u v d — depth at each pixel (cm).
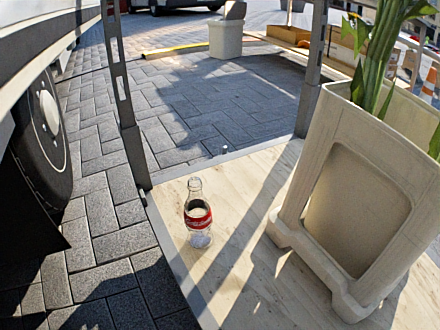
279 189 61.8
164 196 60.0
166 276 64.2
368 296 30.5
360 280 31.6
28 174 47.4
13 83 11.4
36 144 52.2
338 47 146.9
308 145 35.6
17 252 46.0
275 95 151.4
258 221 54.4
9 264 46.2
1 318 42.8
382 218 28.6
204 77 174.4
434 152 22.9
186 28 363.8
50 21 17.1
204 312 38.6
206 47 238.1
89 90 168.0
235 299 40.7
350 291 34.2
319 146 33.7
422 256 42.5
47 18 15.9
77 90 170.6
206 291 41.9
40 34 14.9
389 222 27.5
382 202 27.9
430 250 43.1
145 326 52.3
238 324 36.8
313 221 44.2
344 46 142.4
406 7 20.6
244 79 171.6
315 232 44.7
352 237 35.5
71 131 122.7
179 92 154.4
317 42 57.9
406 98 34.2
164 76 179.2
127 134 49.6
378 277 28.3
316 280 42.6
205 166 68.3
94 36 406.6
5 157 33.5
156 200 59.0
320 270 38.1
